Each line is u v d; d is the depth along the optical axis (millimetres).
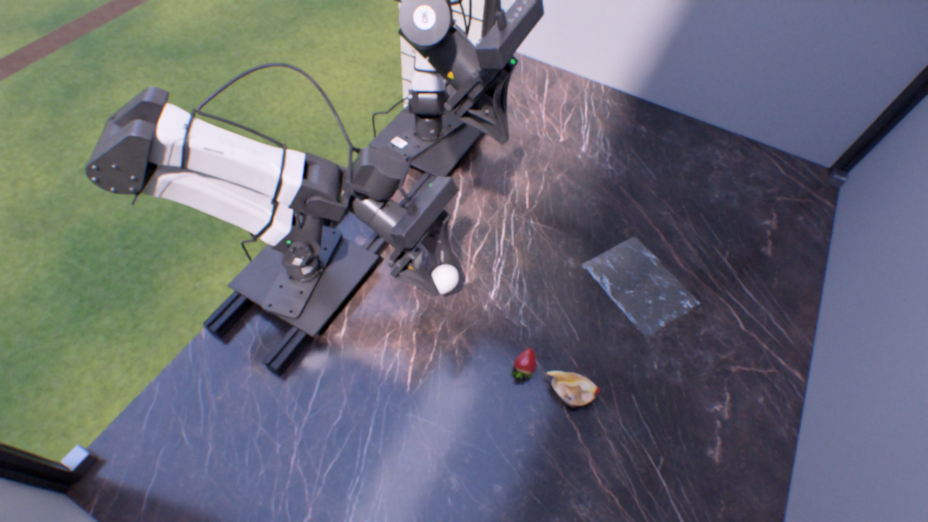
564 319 911
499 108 653
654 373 860
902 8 901
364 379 830
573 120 1225
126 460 742
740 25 1052
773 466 782
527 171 1119
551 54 1327
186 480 730
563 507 734
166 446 755
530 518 724
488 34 548
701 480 765
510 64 613
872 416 665
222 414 786
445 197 692
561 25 1254
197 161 632
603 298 941
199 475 735
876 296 791
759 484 765
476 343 876
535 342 883
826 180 1149
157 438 761
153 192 661
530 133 1191
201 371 824
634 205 1077
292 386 817
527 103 1254
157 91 611
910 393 619
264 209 737
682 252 1011
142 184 631
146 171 624
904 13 904
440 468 757
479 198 1067
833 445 714
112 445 752
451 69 619
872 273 834
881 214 900
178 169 659
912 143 916
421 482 744
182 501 715
